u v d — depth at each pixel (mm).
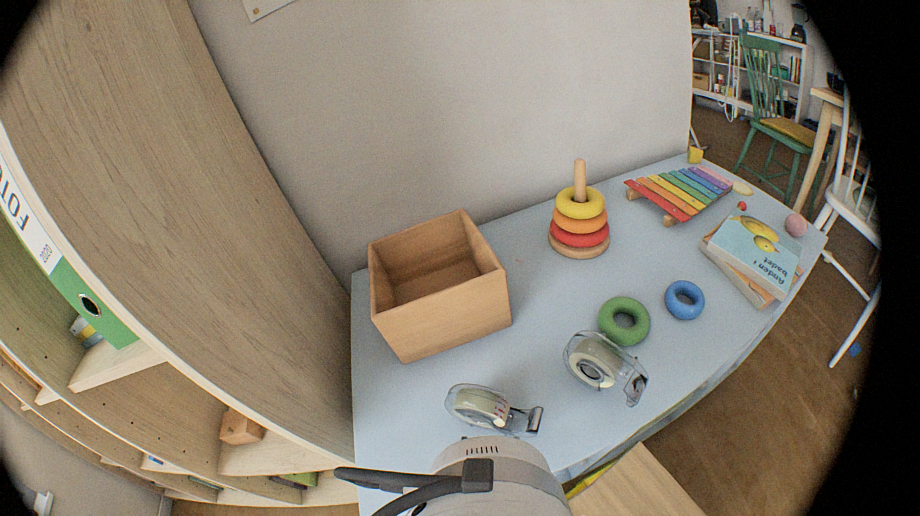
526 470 94
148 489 587
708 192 364
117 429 255
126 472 534
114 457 373
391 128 438
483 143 479
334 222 521
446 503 78
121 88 134
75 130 92
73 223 93
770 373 412
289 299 361
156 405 358
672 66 402
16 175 52
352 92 391
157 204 176
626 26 352
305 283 427
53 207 78
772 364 423
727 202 358
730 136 1363
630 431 210
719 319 238
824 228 384
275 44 319
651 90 439
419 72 389
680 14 320
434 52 373
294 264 412
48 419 234
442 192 524
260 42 310
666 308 287
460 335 352
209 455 421
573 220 388
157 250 167
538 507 69
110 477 476
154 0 155
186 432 397
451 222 429
